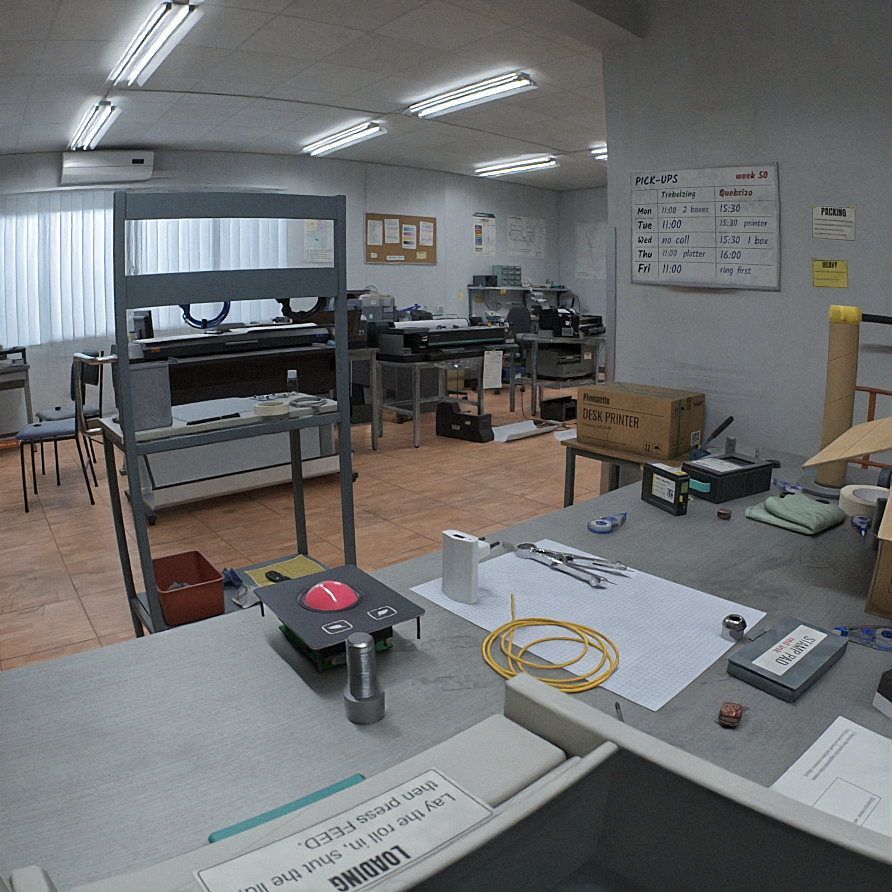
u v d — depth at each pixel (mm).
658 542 767
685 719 424
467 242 8413
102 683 459
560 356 5931
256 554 2890
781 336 2552
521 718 217
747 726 405
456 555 619
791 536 760
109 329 5634
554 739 205
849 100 2038
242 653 526
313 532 3178
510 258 8965
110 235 5452
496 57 3719
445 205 8071
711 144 2614
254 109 4697
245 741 409
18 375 4617
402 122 5436
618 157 3027
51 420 3800
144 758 376
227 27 2968
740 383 2752
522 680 221
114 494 1812
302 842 155
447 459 4559
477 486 3927
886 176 2009
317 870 145
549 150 6552
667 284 2907
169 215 1477
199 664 504
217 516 3386
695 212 2757
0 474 4130
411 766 191
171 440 1595
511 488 3879
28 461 4516
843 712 398
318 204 1745
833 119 2123
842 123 2096
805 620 546
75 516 3310
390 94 4555
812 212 2315
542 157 6941
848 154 2117
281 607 526
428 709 456
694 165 2698
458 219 8248
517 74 3923
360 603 537
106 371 5759
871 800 299
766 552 716
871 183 2071
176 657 511
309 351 3574
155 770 366
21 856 262
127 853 288
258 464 3973
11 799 307
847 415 894
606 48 2908
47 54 2775
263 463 3995
